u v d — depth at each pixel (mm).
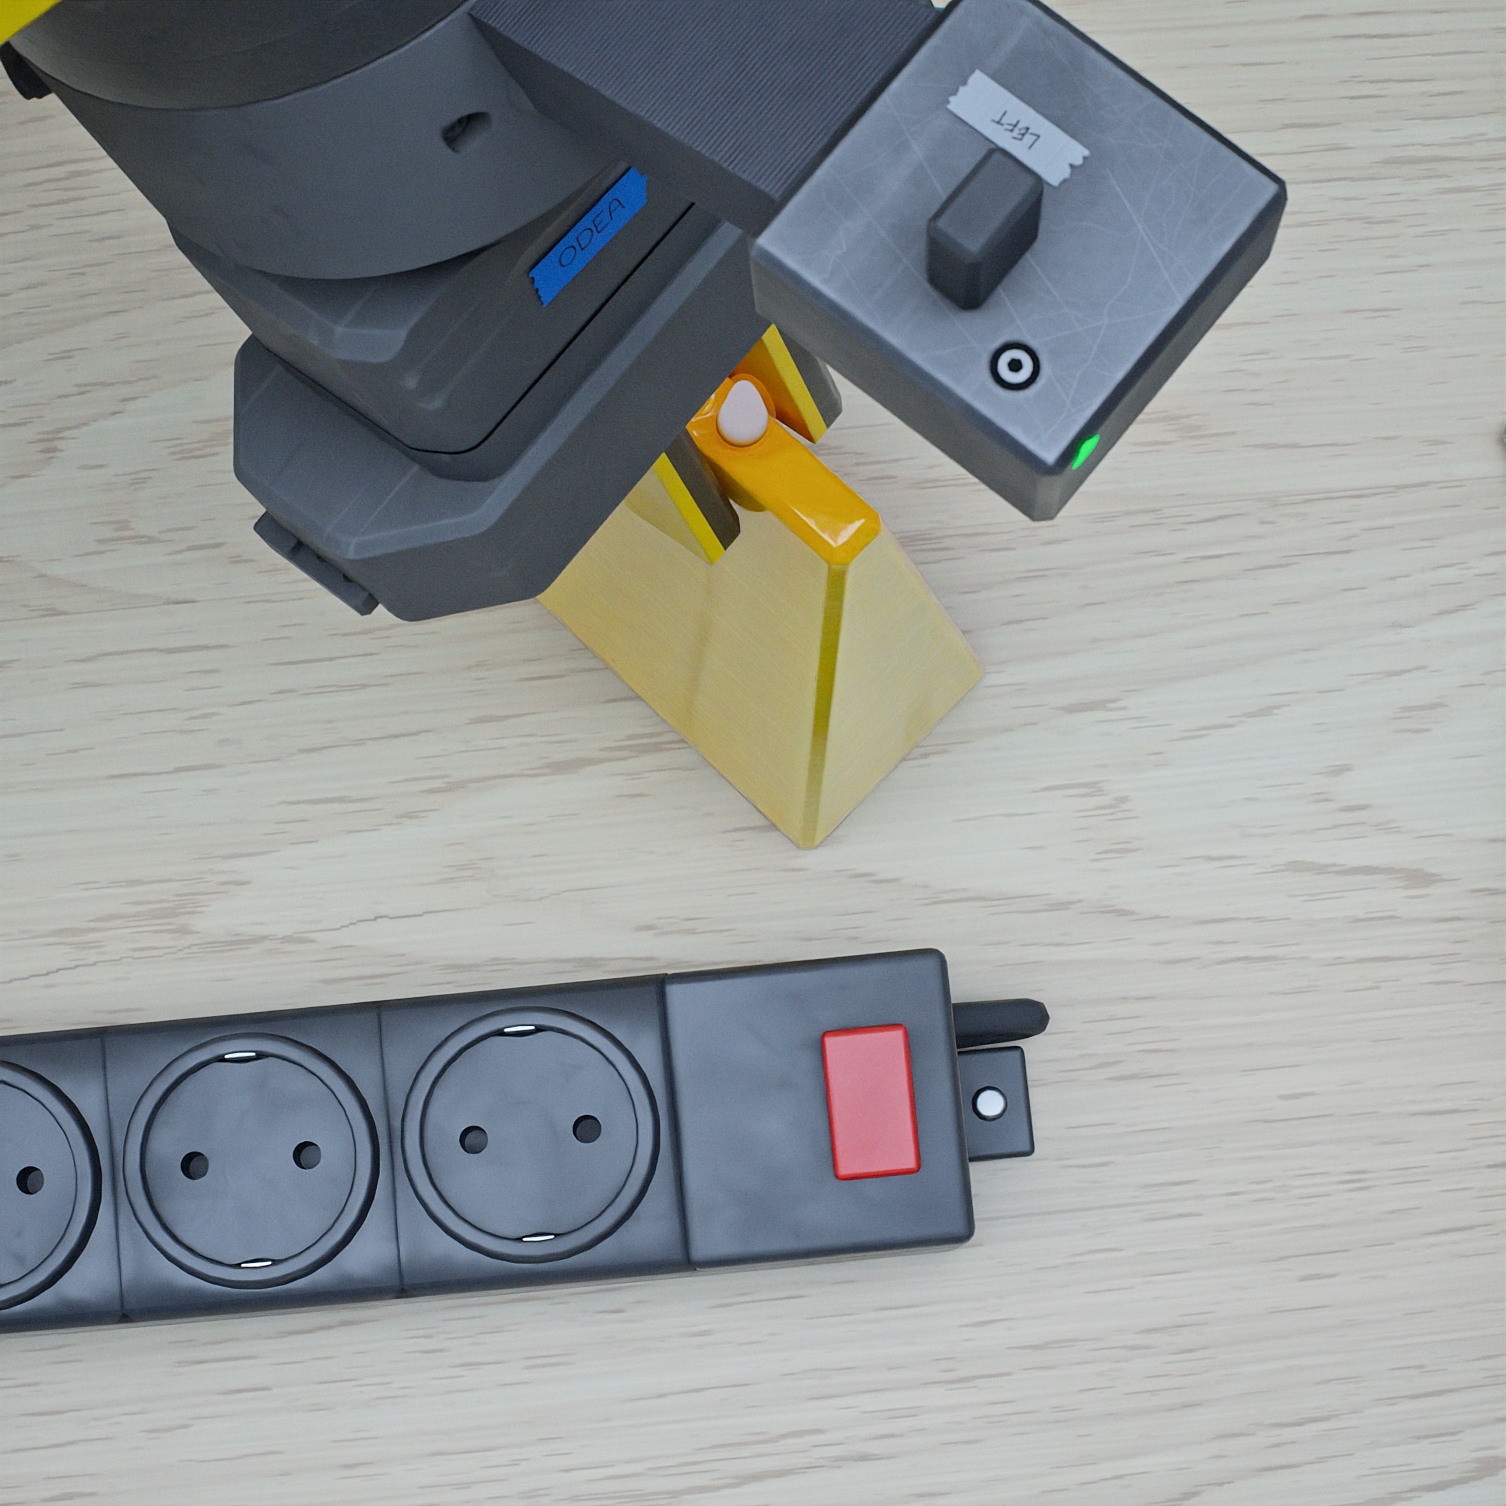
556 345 503
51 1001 719
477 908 722
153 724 729
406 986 719
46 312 745
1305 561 732
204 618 733
